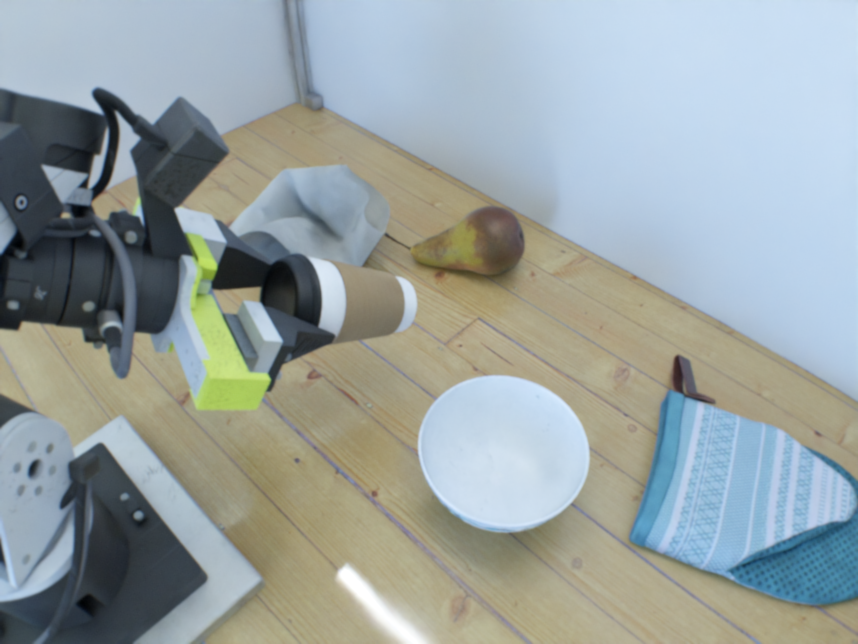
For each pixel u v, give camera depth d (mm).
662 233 577
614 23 492
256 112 808
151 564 379
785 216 485
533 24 545
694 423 472
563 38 533
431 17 622
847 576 401
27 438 281
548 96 579
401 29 660
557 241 663
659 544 419
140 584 369
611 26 496
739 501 428
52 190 255
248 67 761
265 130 796
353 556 420
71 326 306
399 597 403
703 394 486
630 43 493
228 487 451
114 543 361
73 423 481
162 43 653
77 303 293
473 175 712
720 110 473
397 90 720
